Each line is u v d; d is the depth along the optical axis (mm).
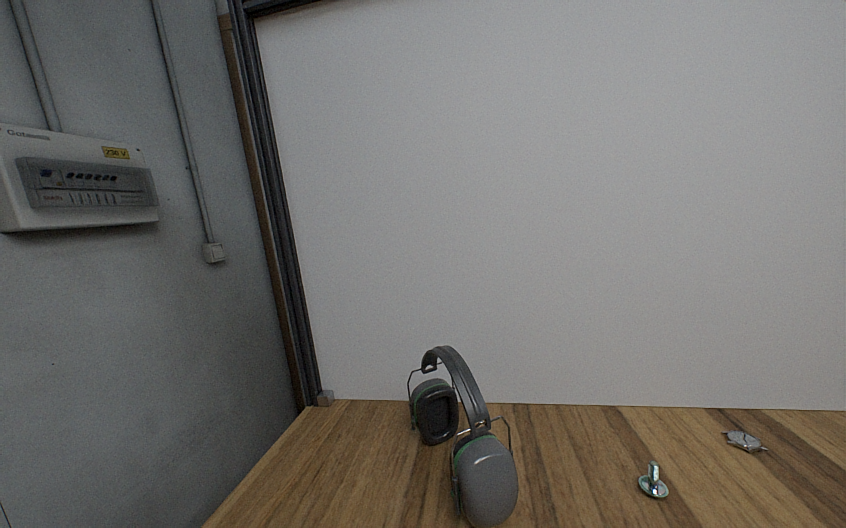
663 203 520
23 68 750
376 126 585
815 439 481
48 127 786
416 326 651
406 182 595
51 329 766
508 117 539
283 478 516
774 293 515
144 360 962
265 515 454
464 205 583
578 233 554
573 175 537
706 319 542
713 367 556
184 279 1104
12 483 689
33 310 739
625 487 437
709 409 567
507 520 409
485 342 629
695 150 496
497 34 517
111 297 890
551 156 538
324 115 600
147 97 1024
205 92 1241
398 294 644
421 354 662
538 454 509
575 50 501
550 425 570
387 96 570
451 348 473
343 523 429
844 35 436
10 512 684
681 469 455
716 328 542
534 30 506
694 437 509
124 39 969
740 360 545
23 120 744
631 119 505
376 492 471
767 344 532
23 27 739
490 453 390
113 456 870
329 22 564
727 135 485
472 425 388
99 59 901
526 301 596
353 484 490
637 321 565
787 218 491
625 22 481
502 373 635
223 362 1237
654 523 386
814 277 500
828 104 454
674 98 488
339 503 460
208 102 1251
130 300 936
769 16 447
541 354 612
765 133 475
